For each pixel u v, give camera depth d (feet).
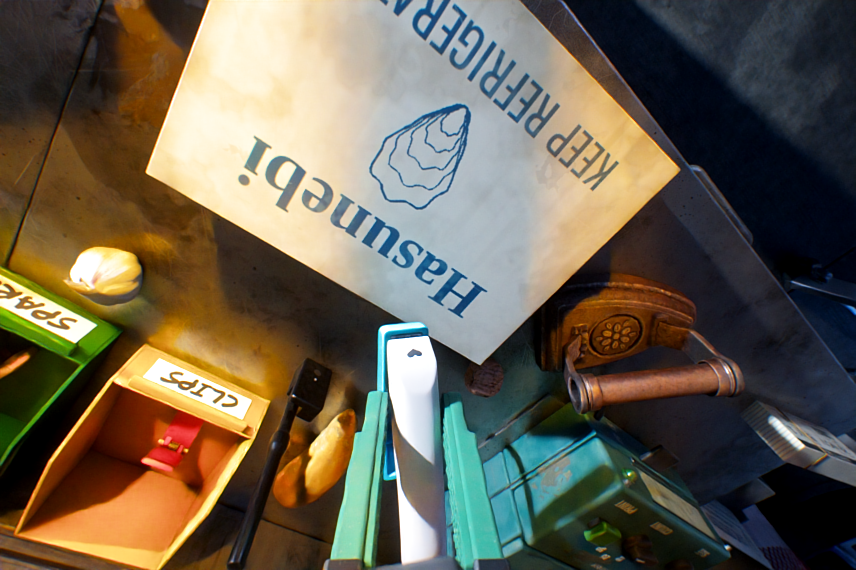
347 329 1.258
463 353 1.003
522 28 0.646
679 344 1.122
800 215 4.264
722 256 1.179
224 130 0.706
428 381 0.644
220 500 1.703
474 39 0.651
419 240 0.835
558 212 0.816
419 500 0.638
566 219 0.825
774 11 3.281
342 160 0.742
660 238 1.139
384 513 1.811
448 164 0.755
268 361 1.312
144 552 1.368
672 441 1.629
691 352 1.088
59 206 1.014
